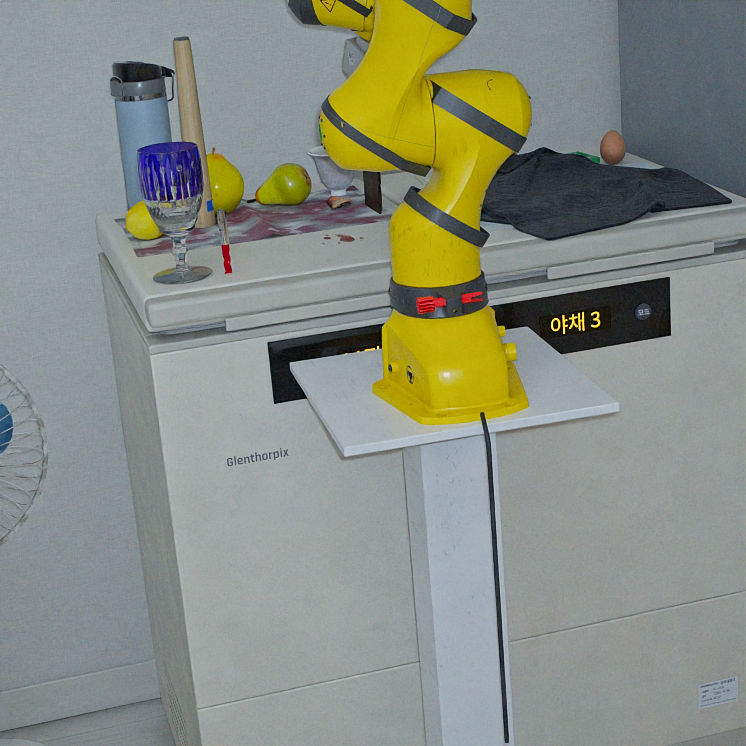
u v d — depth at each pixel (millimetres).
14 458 2523
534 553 2391
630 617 2473
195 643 2279
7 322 2727
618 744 2537
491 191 2473
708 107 2542
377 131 1860
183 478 2200
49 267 2719
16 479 2813
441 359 1899
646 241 2256
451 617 2078
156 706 2979
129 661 2976
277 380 2192
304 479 2251
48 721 2959
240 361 2173
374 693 2385
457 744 2139
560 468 2360
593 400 1920
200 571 2248
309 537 2280
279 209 2549
